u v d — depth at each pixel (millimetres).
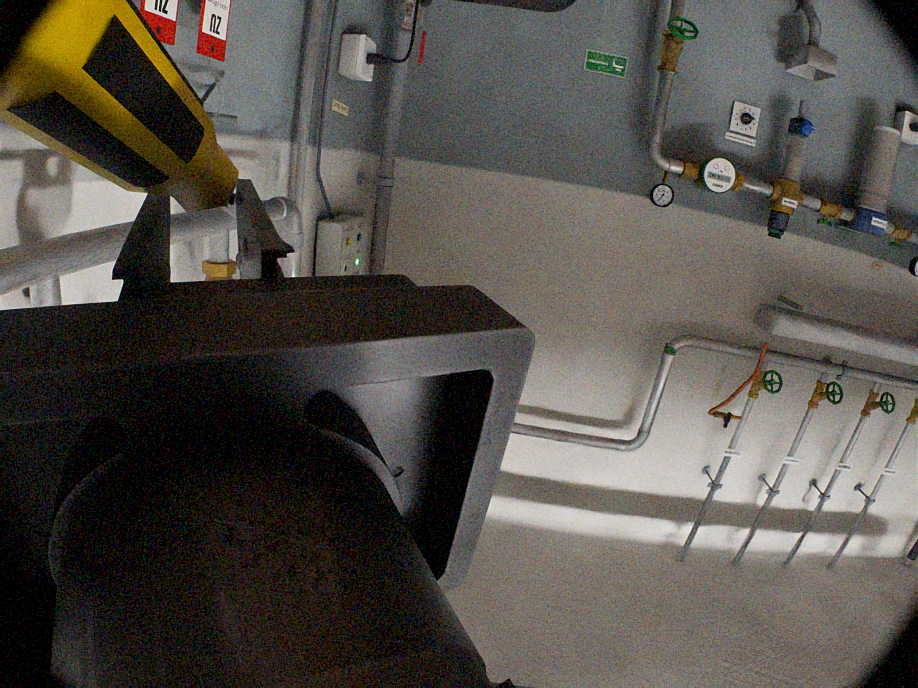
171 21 341
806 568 1530
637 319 1391
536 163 1275
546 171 1279
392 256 1406
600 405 1498
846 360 1351
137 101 63
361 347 62
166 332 54
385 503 65
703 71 1133
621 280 1358
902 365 1326
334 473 61
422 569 57
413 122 1271
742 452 1382
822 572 1507
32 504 59
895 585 1413
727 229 1270
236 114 586
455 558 100
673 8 1004
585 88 1192
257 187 691
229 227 467
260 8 563
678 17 969
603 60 1157
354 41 854
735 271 1305
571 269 1364
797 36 1055
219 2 397
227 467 52
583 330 1422
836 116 1113
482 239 1362
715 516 1599
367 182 1254
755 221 1250
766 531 1604
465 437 87
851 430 1427
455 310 76
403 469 97
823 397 1266
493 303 82
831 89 1090
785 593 1409
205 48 401
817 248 1248
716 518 1602
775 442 1477
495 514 1683
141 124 68
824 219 1131
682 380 1438
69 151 64
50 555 51
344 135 1007
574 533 1657
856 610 1308
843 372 1253
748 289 1317
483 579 1404
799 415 1434
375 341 63
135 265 66
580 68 1175
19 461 56
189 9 428
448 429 93
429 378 89
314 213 936
